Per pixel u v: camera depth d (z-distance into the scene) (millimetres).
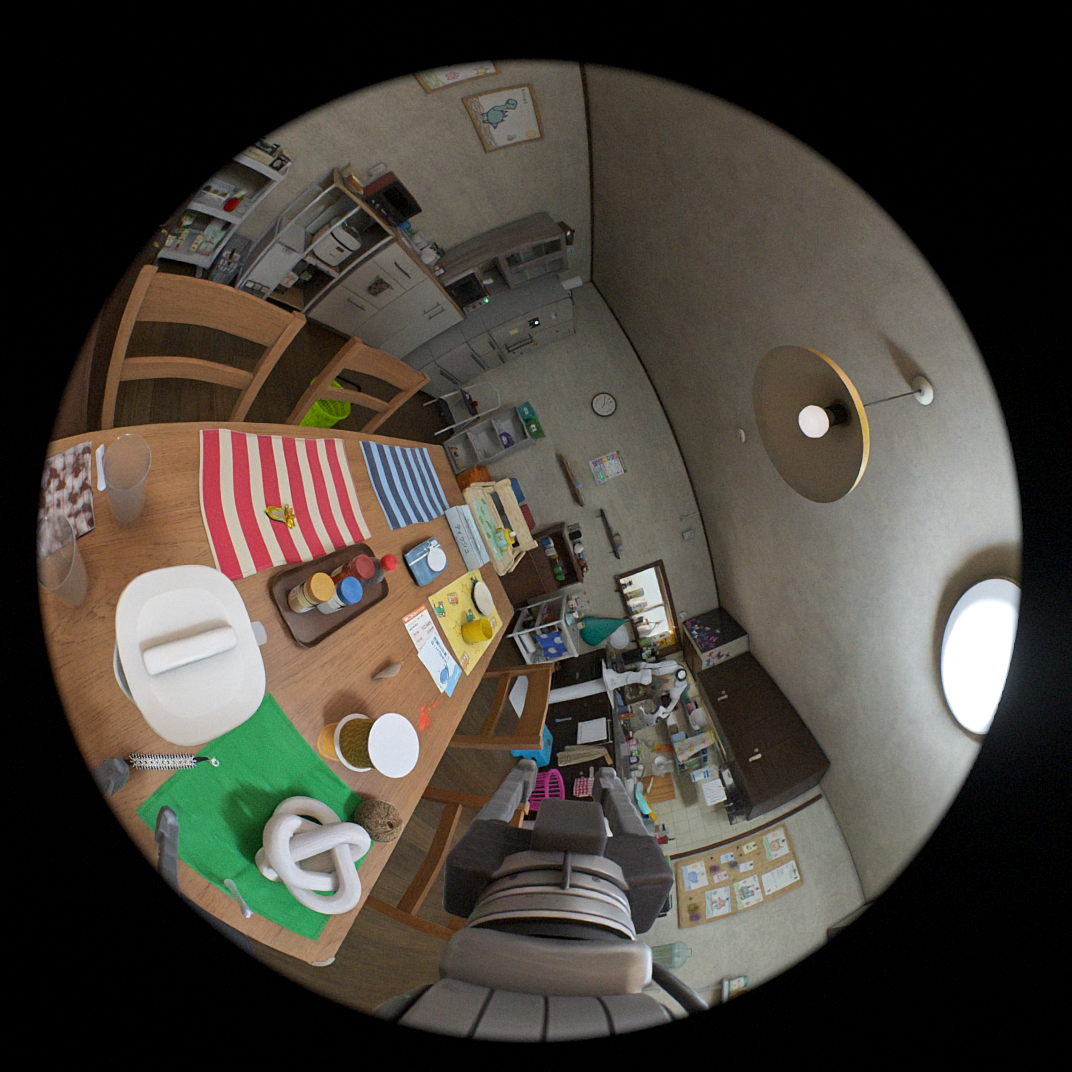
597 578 3255
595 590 3296
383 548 612
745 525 1897
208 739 52
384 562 481
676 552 3013
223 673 77
